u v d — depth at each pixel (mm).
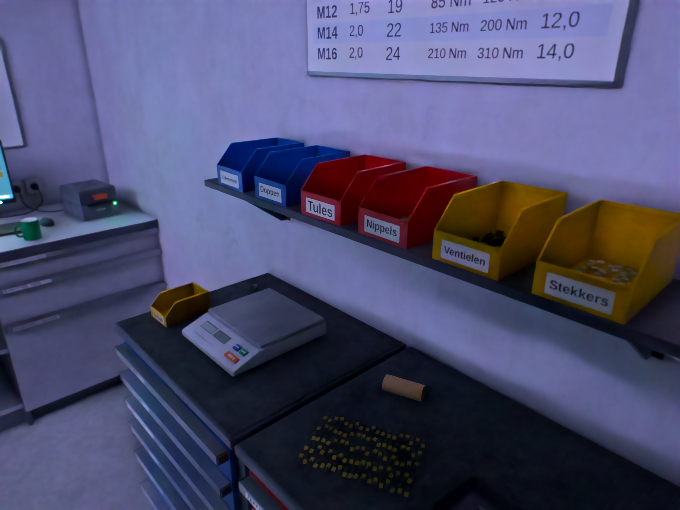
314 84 1534
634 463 1068
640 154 926
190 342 1511
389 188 1200
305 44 1520
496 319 1252
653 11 859
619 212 959
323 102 1524
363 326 1600
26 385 2543
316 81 1524
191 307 1637
